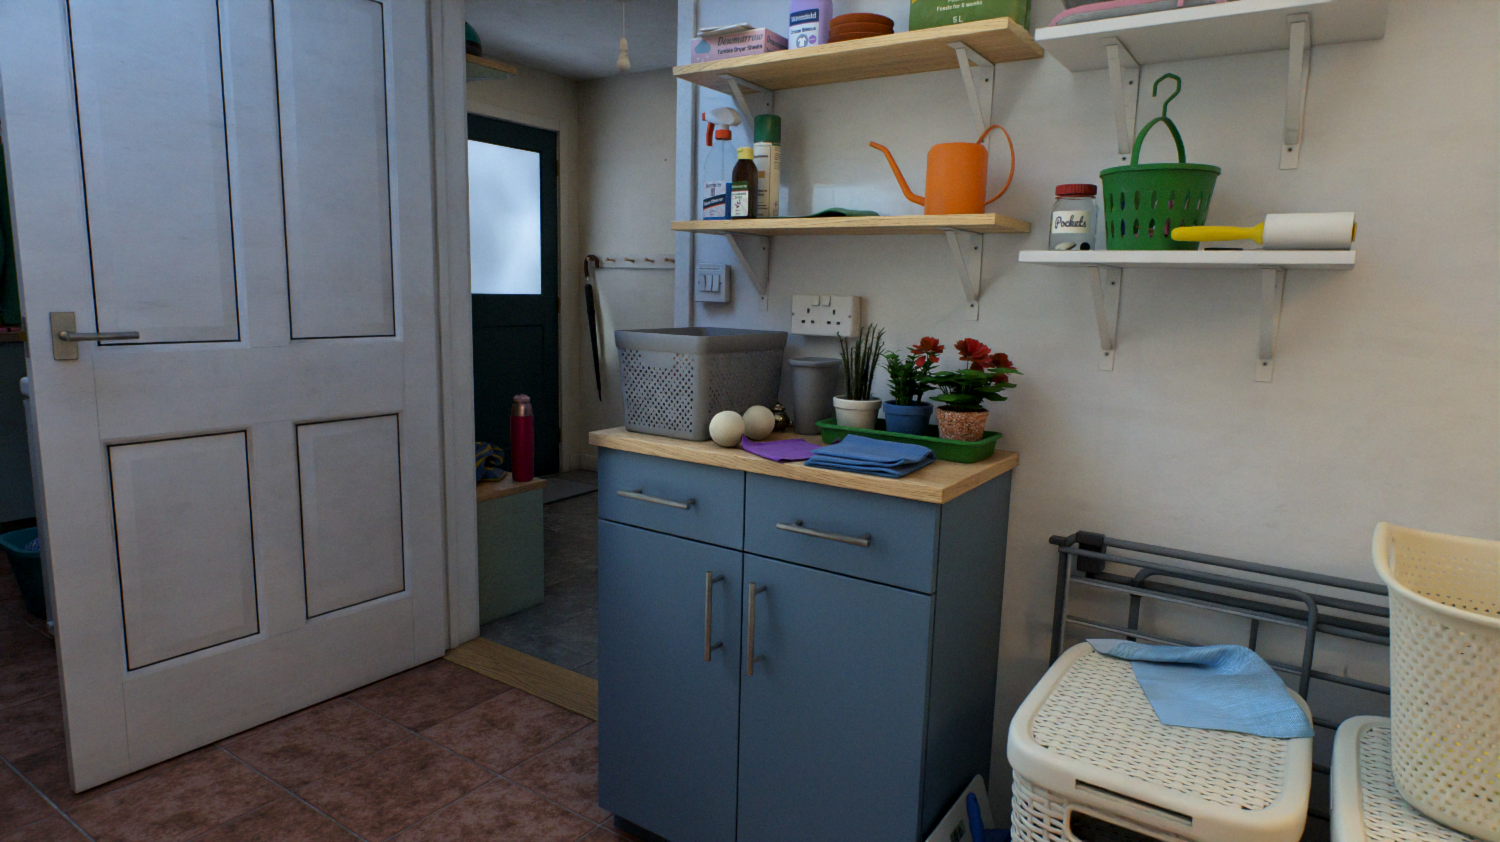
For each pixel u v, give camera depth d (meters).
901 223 1.477
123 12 1.840
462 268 2.636
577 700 2.427
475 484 2.773
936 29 1.405
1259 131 1.342
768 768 1.557
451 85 2.536
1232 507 1.423
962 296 1.637
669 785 1.700
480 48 2.764
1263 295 1.263
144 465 1.966
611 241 5.102
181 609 2.062
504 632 2.891
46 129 1.754
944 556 1.365
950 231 1.492
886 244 1.711
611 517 1.705
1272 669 1.249
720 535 1.557
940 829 1.442
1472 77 1.197
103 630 1.933
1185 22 1.196
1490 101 1.189
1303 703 1.218
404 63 2.360
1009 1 1.419
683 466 1.587
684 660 1.640
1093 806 1.035
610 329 5.187
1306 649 1.322
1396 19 1.235
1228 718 1.170
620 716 1.755
